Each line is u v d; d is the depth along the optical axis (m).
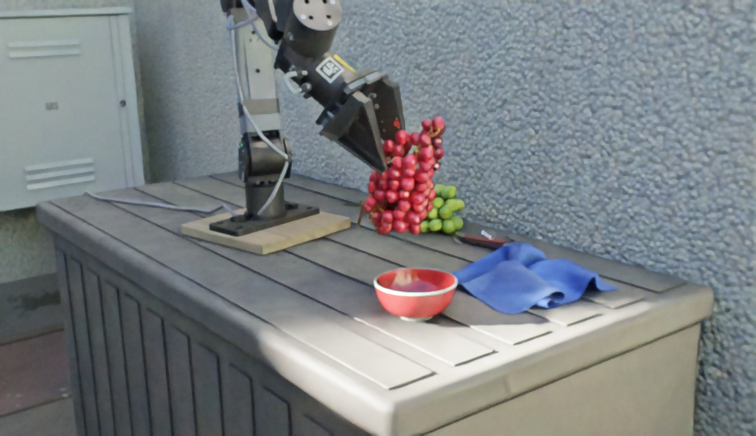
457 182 1.538
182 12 2.311
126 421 1.541
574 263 1.135
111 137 2.366
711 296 1.120
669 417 1.136
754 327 1.124
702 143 1.137
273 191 1.379
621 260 1.276
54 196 2.305
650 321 1.049
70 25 2.243
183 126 2.436
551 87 1.325
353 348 0.951
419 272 1.078
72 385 1.792
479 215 1.506
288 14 1.080
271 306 1.088
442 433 0.884
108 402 1.609
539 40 1.328
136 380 1.458
